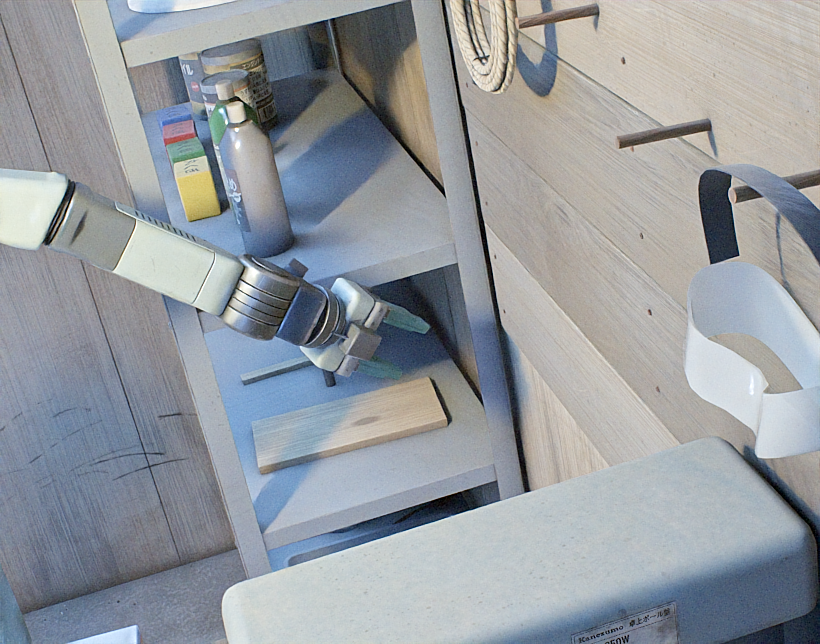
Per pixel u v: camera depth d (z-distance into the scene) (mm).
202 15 1461
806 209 654
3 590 1506
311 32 2373
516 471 1791
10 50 2568
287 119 2173
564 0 1052
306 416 1949
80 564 3098
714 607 820
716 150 846
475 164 1511
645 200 998
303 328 1382
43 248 2753
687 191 911
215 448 1652
